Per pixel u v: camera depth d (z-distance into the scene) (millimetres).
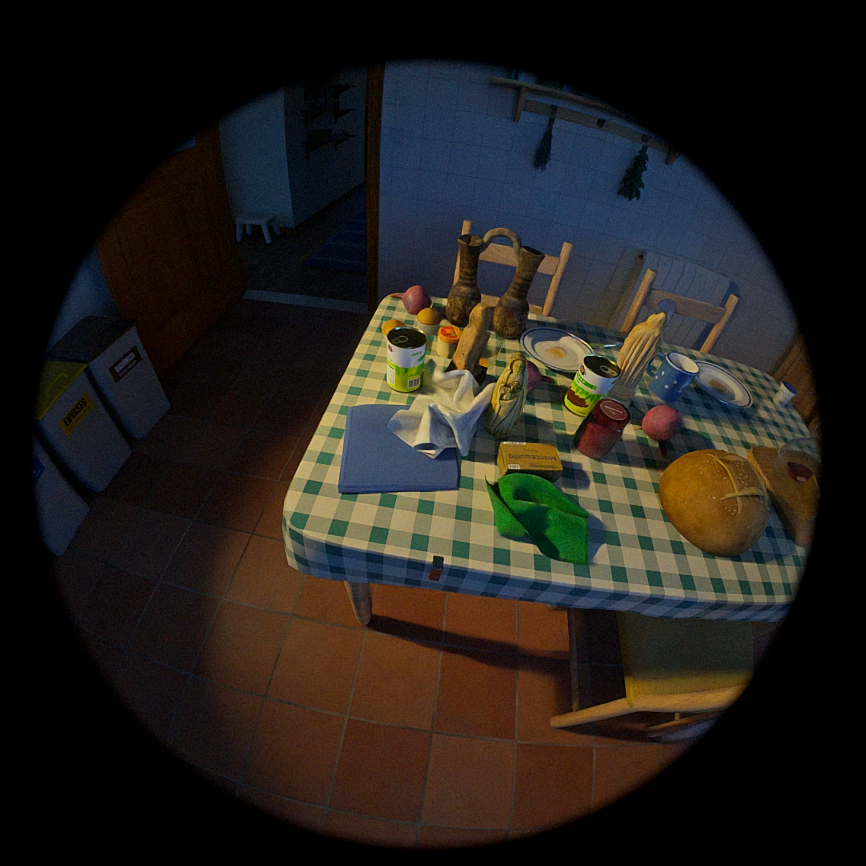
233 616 1056
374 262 2056
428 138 1542
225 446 1497
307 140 3010
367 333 828
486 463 599
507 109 1392
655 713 965
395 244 1976
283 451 1512
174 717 838
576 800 799
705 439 706
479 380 701
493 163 1592
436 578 493
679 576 490
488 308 601
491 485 562
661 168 1440
